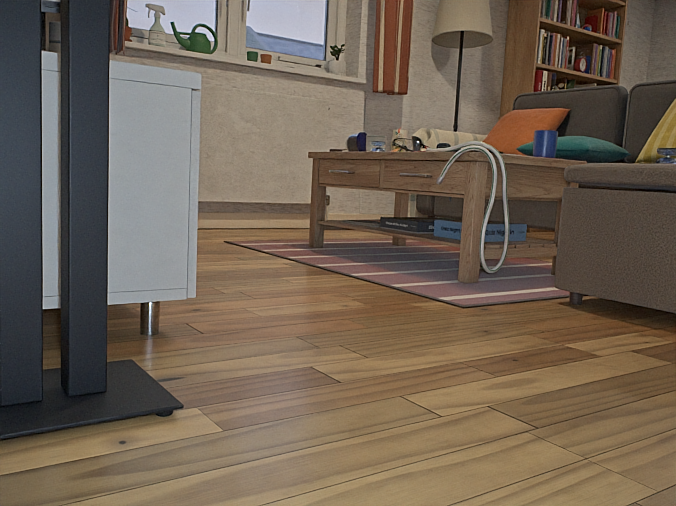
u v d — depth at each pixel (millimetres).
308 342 1250
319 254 2580
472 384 1045
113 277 1144
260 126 3489
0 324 792
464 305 1682
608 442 836
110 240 1133
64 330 858
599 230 1691
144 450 741
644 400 1011
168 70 1152
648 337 1447
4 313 793
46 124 1051
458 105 4121
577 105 3466
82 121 815
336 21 3963
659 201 1556
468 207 2029
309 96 3723
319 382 1014
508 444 812
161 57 3215
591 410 953
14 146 775
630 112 3240
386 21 3615
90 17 804
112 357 1087
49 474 673
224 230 3419
